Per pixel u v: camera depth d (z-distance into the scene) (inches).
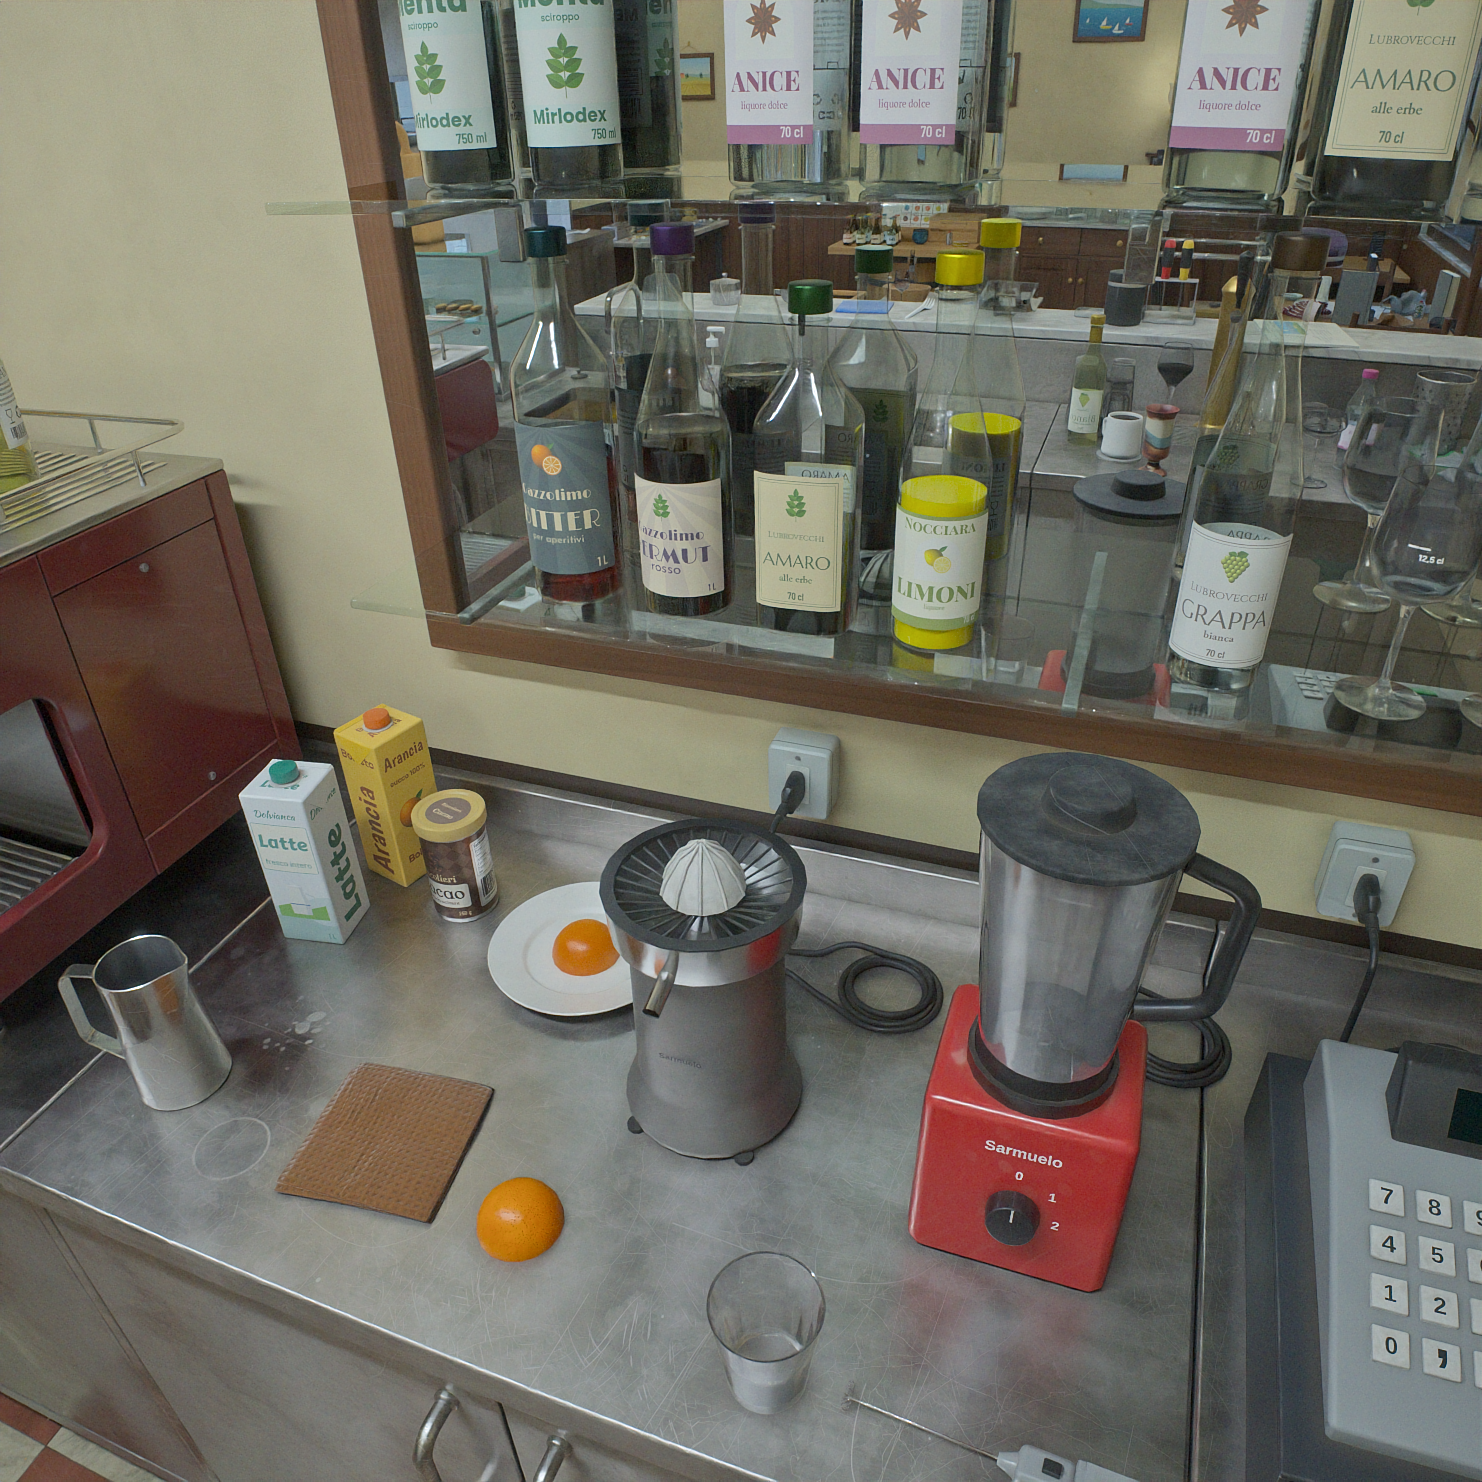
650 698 46.94
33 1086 39.47
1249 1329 30.18
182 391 47.30
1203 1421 28.66
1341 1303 26.49
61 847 44.52
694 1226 34.30
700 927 32.58
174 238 43.36
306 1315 32.85
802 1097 38.56
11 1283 46.38
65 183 43.81
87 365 48.46
